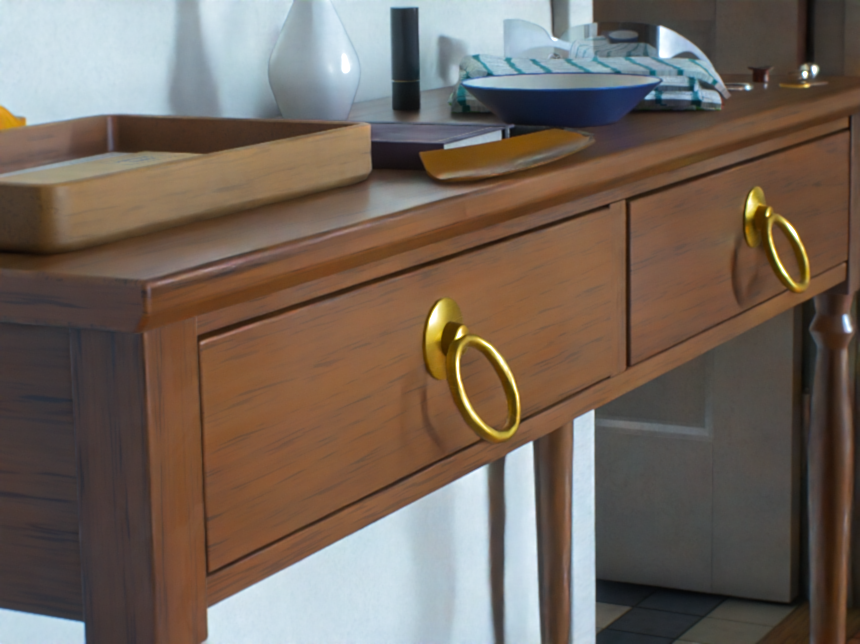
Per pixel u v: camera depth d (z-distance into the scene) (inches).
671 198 53.71
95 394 35.08
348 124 44.62
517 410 43.74
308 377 39.01
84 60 52.26
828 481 68.50
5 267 34.79
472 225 43.11
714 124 54.52
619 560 120.57
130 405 34.79
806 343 115.88
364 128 44.04
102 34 52.81
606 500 120.27
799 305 114.60
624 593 119.65
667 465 118.33
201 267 34.70
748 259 58.93
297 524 39.04
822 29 112.21
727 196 57.16
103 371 34.92
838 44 111.96
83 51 52.20
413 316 42.34
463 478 71.69
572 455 73.42
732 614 115.87
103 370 34.92
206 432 36.24
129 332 33.73
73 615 36.28
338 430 40.09
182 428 35.54
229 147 46.05
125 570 35.41
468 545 72.38
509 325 46.15
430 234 41.44
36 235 35.68
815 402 68.45
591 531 79.83
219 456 36.64
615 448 119.49
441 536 70.59
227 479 36.91
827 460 68.37
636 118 56.32
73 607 36.25
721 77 68.46
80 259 35.44
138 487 35.00
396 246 40.36
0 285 34.68
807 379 116.19
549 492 73.20
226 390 36.68
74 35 51.85
